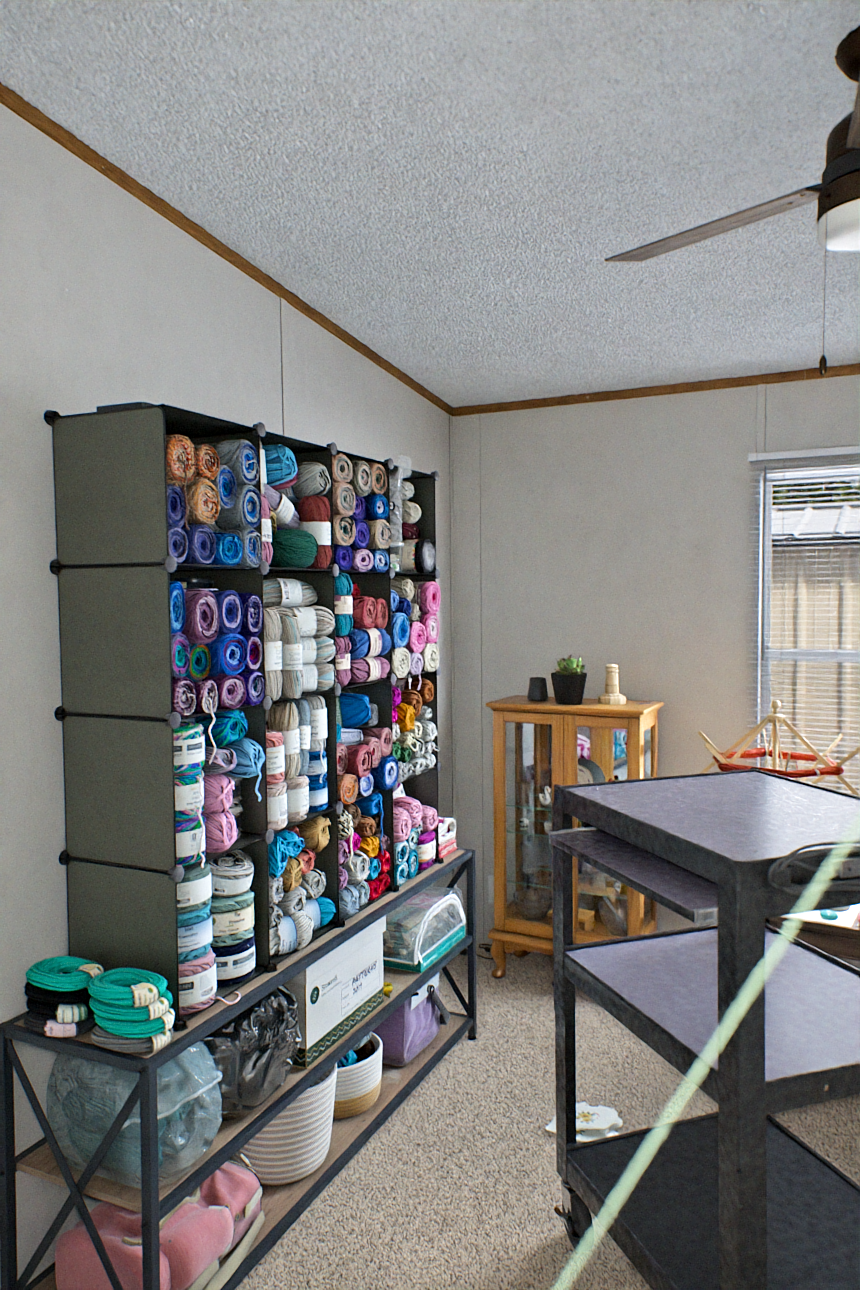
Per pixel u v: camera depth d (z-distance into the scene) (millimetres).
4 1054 1862
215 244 2471
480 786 3920
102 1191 1798
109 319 2146
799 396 3309
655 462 3536
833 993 1926
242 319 2593
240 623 2001
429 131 1968
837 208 1651
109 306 2146
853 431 3241
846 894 1658
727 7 1595
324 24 1668
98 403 2118
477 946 3938
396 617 2640
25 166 1935
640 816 1861
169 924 1841
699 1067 430
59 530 1909
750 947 1530
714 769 3506
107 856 1903
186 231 2373
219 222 2395
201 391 2439
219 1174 2080
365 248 2503
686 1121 2294
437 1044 2933
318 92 1859
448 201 2242
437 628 2877
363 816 2574
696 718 3524
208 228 2428
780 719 2988
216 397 2495
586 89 1819
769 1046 1705
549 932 3503
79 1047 1774
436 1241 2165
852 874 1574
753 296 2706
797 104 1841
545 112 1894
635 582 3594
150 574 1813
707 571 3476
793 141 1959
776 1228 1925
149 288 2262
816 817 1841
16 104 1905
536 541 3758
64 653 1923
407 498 2844
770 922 2831
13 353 1911
